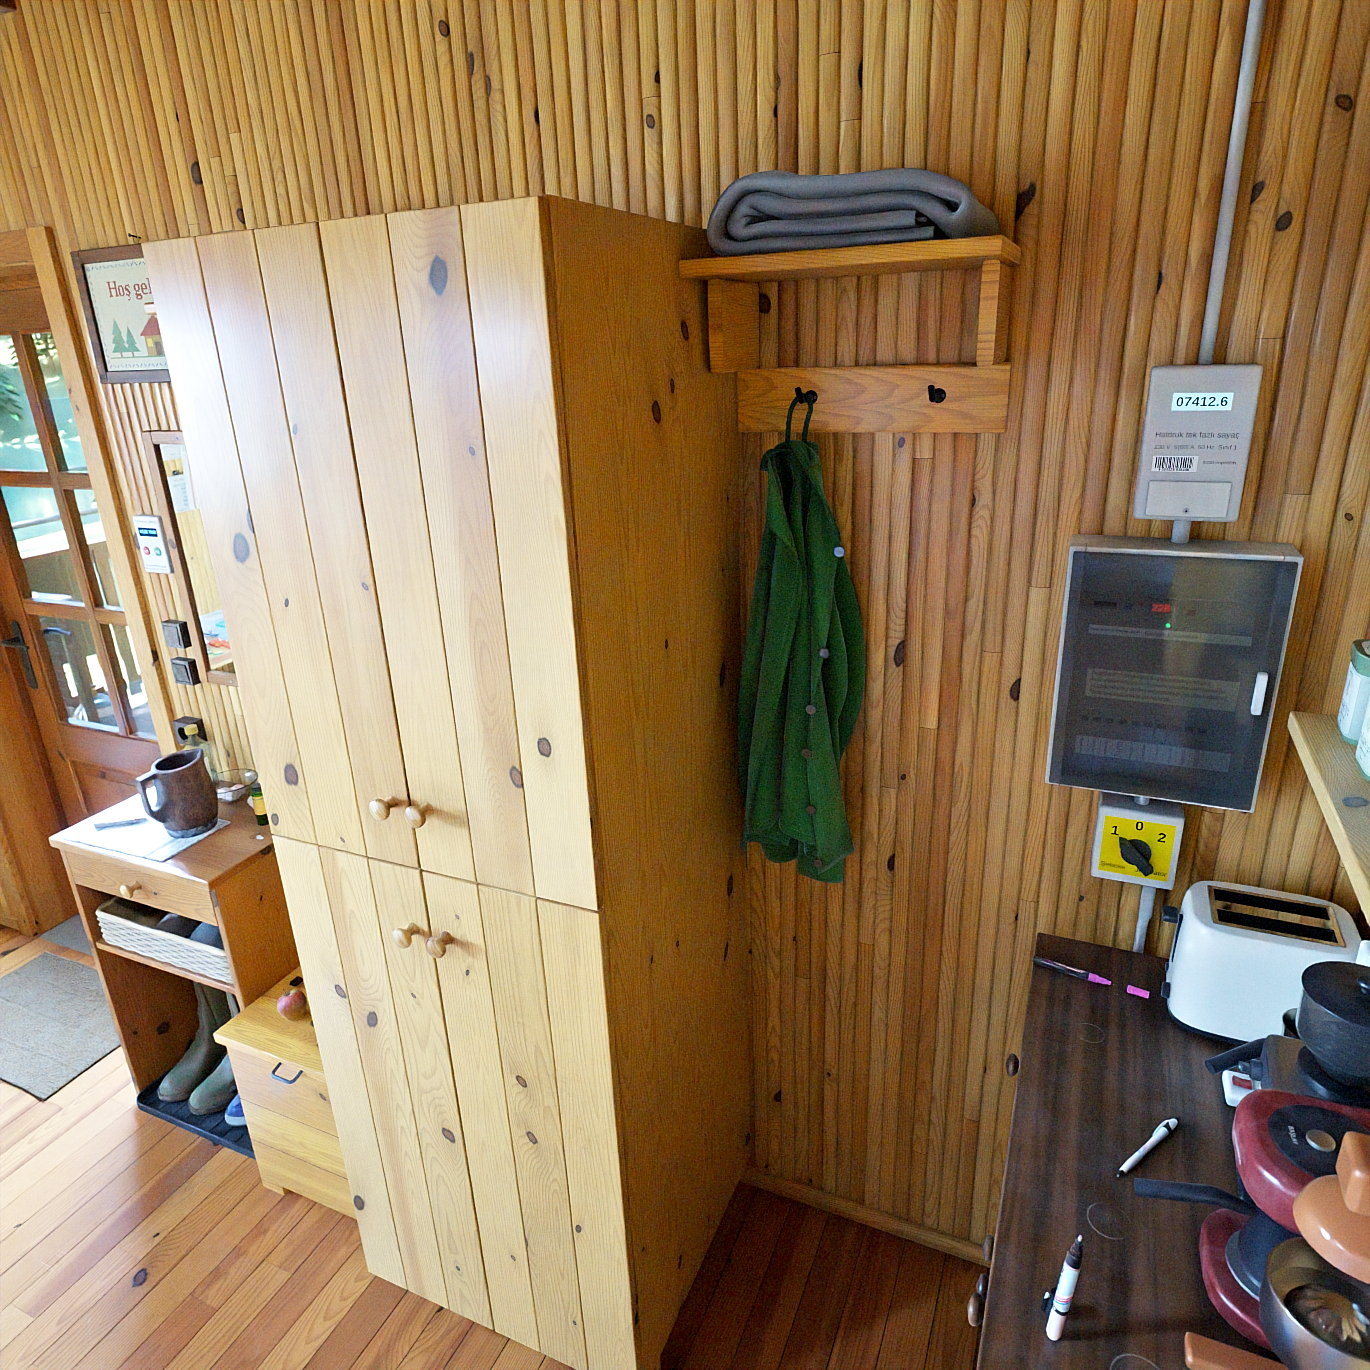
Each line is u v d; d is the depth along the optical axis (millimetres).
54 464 2595
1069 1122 1205
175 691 2413
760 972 1919
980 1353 938
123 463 2211
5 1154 2287
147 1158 2259
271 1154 2102
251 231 1122
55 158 1974
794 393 1470
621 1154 1421
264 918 2109
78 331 2119
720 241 1245
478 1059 1476
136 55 1800
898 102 1296
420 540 1173
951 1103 1830
